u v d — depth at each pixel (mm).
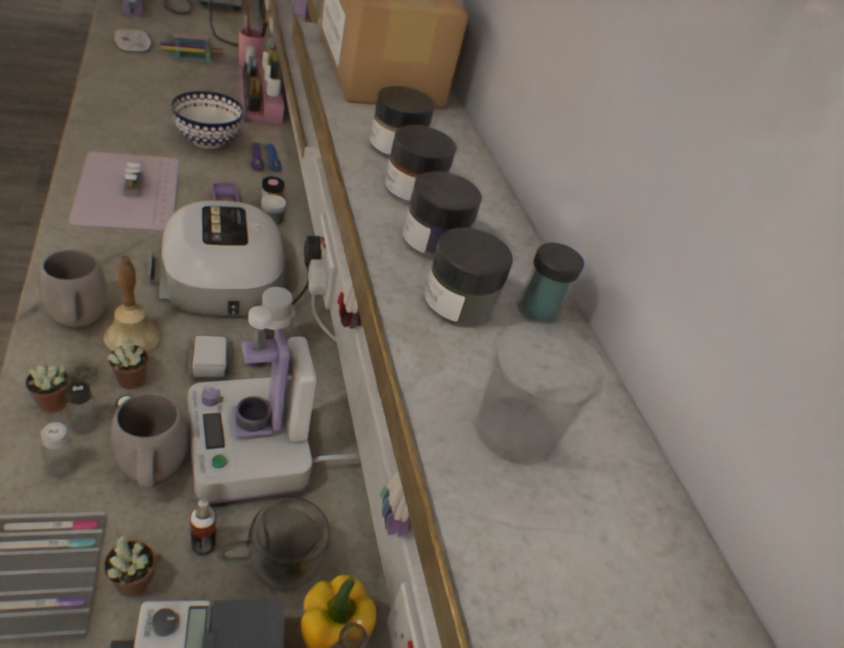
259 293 1139
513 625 303
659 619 319
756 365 330
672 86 386
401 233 505
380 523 822
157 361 1054
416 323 436
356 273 468
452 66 643
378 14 593
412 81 644
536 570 325
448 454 365
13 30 3714
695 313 370
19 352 1016
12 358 1006
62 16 3955
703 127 363
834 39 288
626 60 427
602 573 330
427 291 444
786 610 314
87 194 1319
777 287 317
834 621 290
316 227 1249
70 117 1508
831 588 291
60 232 1227
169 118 1585
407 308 445
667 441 393
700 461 367
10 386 970
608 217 447
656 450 396
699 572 341
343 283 1024
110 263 1193
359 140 595
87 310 1040
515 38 576
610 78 444
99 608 777
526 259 512
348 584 711
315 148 1014
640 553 343
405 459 360
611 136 443
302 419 887
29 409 949
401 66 631
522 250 520
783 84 313
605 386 427
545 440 385
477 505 345
